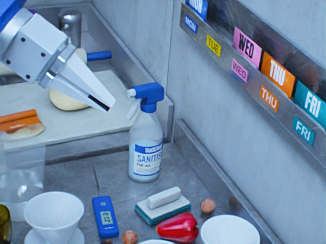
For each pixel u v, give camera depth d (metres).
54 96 1.739
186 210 1.431
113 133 1.707
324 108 1.041
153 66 1.761
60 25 2.051
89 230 1.354
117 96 1.841
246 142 1.351
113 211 1.387
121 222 1.385
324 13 1.048
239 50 1.262
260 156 1.307
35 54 0.800
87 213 1.399
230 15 1.323
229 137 1.418
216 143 1.481
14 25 0.786
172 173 1.550
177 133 1.623
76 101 1.729
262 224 1.316
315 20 1.073
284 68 1.130
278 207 1.274
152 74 1.777
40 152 1.371
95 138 1.680
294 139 1.185
